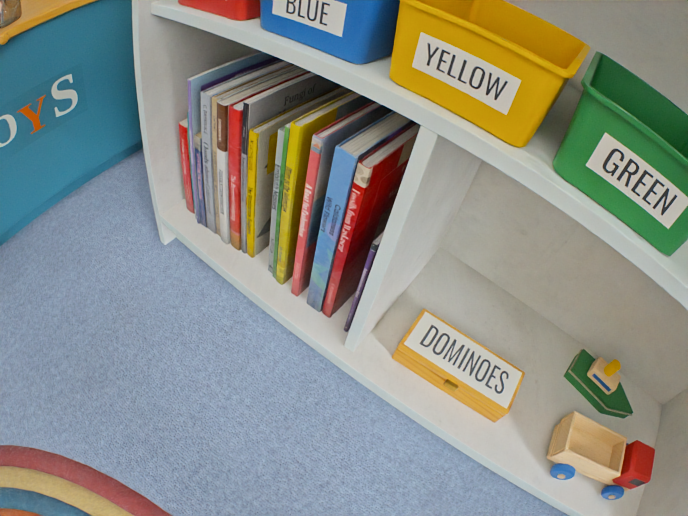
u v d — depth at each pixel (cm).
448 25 28.1
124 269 74.9
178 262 78.7
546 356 69.9
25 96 55.9
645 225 27.7
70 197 83.3
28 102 57.4
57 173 74.4
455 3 37.7
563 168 30.1
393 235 44.4
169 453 55.8
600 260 61.6
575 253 64.1
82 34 59.3
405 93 34.2
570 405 64.0
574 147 28.3
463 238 77.5
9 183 62.9
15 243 71.8
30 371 56.5
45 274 69.4
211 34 57.6
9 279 66.1
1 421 48.5
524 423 60.7
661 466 53.4
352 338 61.6
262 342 71.8
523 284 74.8
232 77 58.6
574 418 54.3
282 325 74.7
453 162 46.3
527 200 64.6
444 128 33.3
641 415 64.3
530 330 73.1
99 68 68.7
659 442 59.3
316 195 52.7
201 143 59.8
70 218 79.6
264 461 58.6
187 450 56.9
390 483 59.8
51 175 73.1
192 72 59.8
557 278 69.2
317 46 36.8
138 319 69.1
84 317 66.3
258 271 70.3
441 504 58.5
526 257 71.1
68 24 54.8
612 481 51.6
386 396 61.6
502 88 29.1
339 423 65.1
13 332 59.7
